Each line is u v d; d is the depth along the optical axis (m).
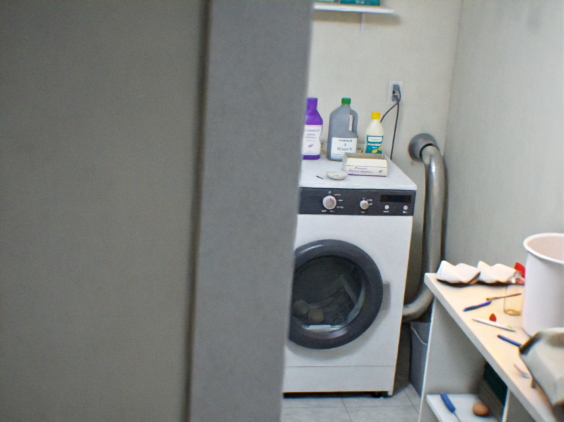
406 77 5.044
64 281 1.190
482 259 4.661
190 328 1.234
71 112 1.131
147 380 1.246
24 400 1.227
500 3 4.499
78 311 1.204
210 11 1.106
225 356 1.234
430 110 5.118
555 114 3.951
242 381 1.248
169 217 1.187
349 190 4.263
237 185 1.170
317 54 4.934
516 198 4.301
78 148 1.144
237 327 1.225
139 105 1.141
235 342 1.230
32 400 1.229
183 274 1.212
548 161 4.006
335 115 4.529
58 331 1.207
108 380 1.237
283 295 1.222
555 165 3.945
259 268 1.206
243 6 1.108
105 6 1.102
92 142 1.145
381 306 4.424
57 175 1.150
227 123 1.146
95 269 1.191
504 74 4.445
